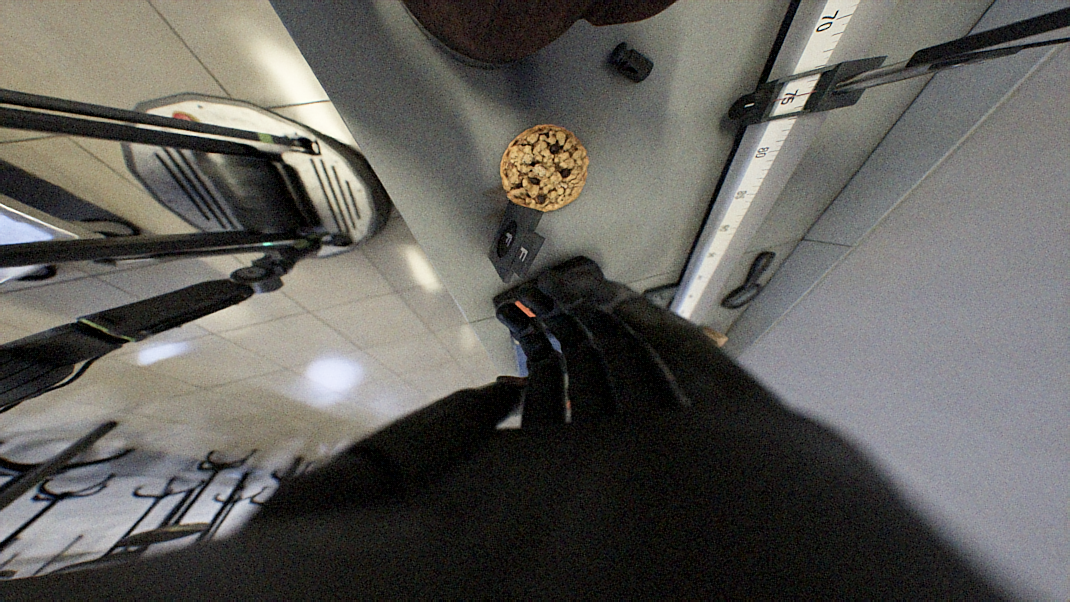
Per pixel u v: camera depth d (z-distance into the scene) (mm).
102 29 505
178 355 1093
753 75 196
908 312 327
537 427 61
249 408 1476
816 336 436
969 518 350
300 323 1141
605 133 198
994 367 284
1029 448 283
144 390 1180
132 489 1774
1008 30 95
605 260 302
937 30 209
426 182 189
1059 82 203
